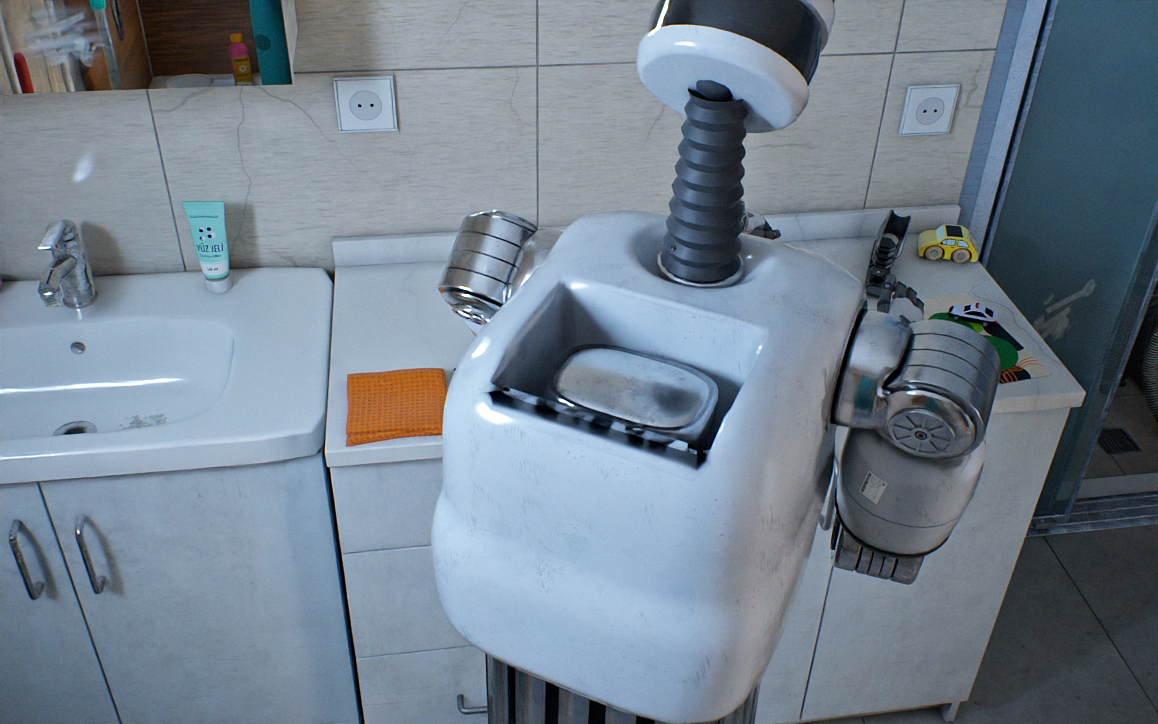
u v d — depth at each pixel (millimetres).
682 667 859
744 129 912
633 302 920
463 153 1872
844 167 2000
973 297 1914
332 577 1777
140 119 1758
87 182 1804
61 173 1789
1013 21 1886
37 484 1587
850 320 950
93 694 1848
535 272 977
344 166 1854
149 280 1890
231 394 1650
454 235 1940
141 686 1854
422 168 1877
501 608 907
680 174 927
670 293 921
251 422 1600
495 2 1735
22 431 1757
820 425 878
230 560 1723
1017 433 1765
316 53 1739
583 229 1022
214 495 1644
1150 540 2660
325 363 1716
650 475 799
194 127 1778
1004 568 1953
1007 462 1800
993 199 2086
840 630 1984
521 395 846
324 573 1769
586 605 868
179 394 1830
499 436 840
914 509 1013
